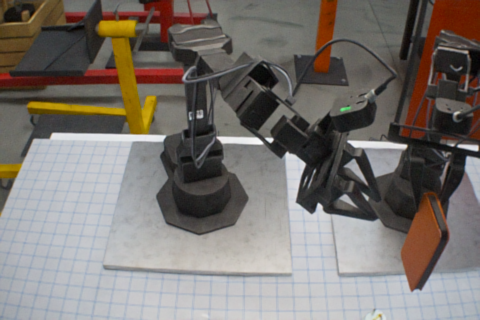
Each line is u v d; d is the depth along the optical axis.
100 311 0.958
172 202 1.158
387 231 1.117
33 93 2.995
